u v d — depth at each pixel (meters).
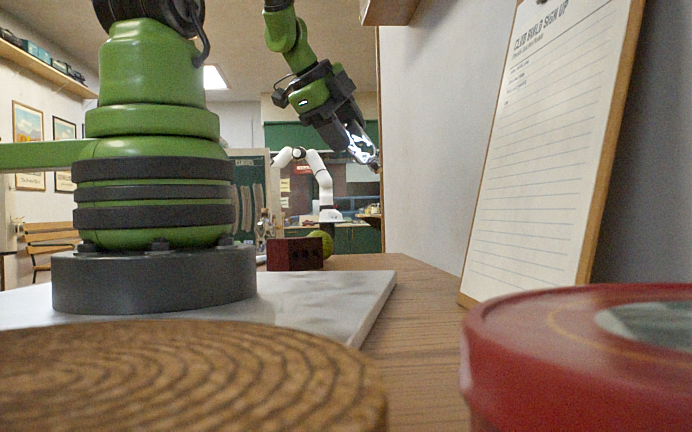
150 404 0.096
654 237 0.353
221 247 0.498
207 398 0.098
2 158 0.489
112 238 0.458
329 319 0.393
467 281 0.514
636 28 0.314
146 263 0.435
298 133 8.336
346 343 0.322
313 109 0.828
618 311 0.168
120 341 0.145
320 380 0.109
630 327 0.147
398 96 1.253
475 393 0.135
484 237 0.493
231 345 0.140
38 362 0.126
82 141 0.478
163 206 0.456
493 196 0.491
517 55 0.505
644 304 0.179
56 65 5.326
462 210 0.777
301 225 8.532
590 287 0.211
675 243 0.333
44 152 0.483
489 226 0.486
